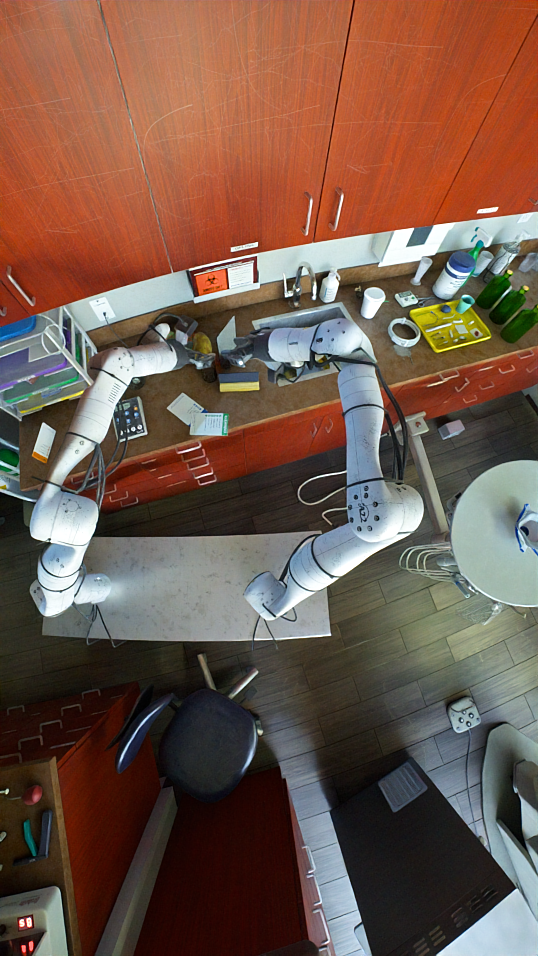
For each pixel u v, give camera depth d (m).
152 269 0.750
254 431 1.322
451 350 1.252
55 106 0.410
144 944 0.736
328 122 0.534
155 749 1.457
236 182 0.605
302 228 0.749
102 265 0.695
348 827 1.176
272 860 0.912
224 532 1.891
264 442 1.478
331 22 0.400
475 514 1.053
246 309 1.368
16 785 0.765
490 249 1.389
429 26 0.423
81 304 1.118
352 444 0.486
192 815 1.213
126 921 0.744
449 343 1.262
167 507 1.961
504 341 1.264
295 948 0.637
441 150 0.628
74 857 0.733
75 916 0.661
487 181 0.726
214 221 0.677
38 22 0.328
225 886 0.860
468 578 0.973
